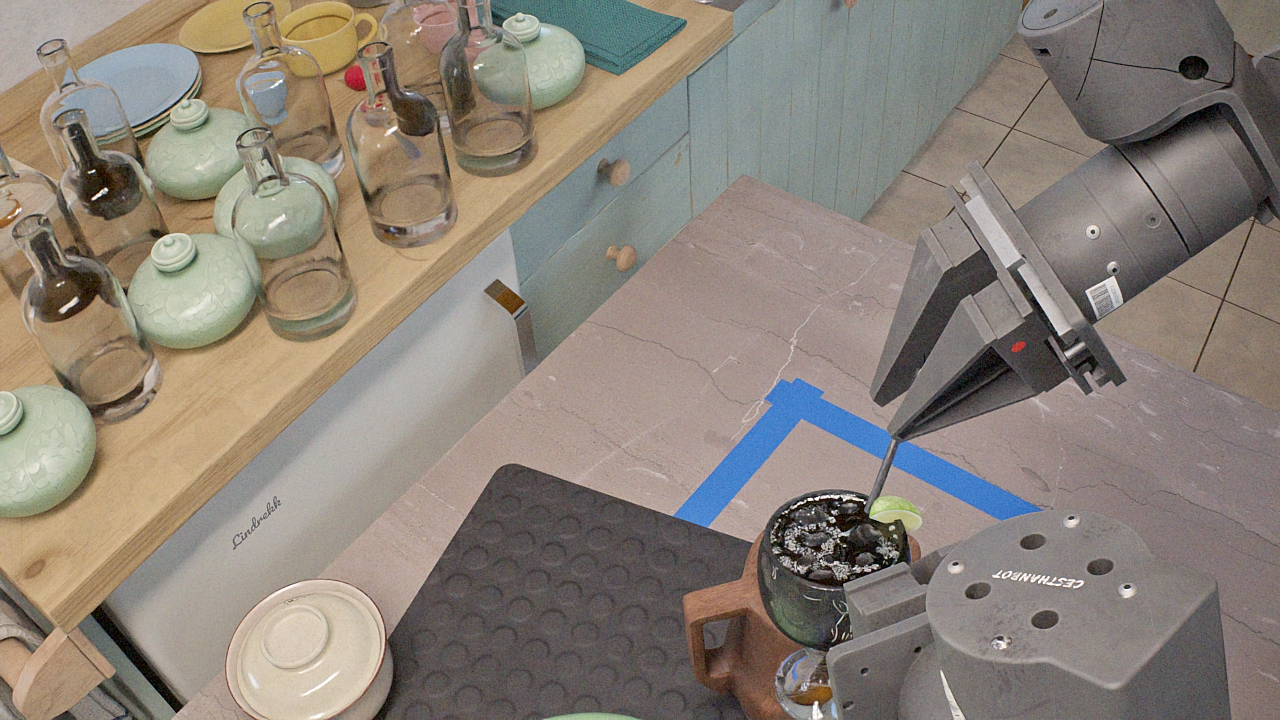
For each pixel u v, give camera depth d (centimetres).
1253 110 40.6
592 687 85.6
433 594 92.0
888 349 52.5
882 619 38.1
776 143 169.3
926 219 233.2
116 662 94.3
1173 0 38.4
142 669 111.8
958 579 28.4
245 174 96.1
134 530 81.4
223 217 97.0
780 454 100.4
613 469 100.3
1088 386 48.3
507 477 99.9
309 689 77.9
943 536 93.5
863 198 214.5
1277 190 43.7
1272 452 96.9
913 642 36.7
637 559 93.4
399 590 92.8
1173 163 43.1
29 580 78.5
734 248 119.1
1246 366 200.9
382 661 80.1
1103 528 27.9
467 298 111.8
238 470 88.7
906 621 37.0
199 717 85.2
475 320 114.6
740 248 119.1
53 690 82.7
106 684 134.7
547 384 107.5
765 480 98.6
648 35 122.2
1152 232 43.8
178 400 90.2
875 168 213.4
